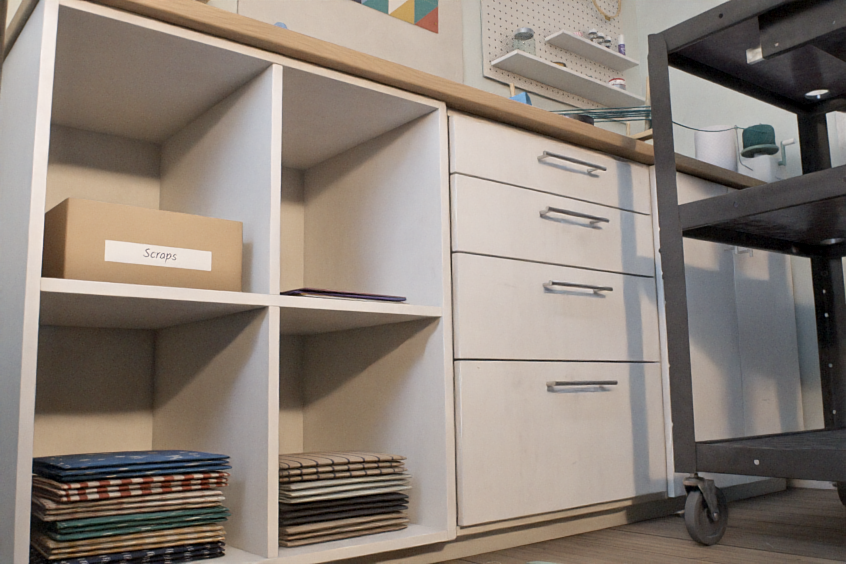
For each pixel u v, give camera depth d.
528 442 1.519
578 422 1.620
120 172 1.584
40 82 1.019
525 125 1.632
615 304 1.749
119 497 1.081
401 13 2.155
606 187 1.783
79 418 1.473
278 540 1.243
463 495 1.398
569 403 1.609
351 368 1.640
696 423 1.895
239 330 1.277
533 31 2.375
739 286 2.110
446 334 1.417
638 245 1.834
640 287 1.819
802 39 1.405
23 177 1.045
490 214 1.531
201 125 1.477
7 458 0.993
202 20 1.150
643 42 2.909
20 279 1.007
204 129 1.464
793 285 2.388
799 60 1.739
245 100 1.330
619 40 2.737
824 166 1.977
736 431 2.010
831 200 1.468
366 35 2.067
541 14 2.544
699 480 1.484
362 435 1.589
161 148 1.644
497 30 2.396
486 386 1.466
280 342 1.769
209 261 1.187
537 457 1.530
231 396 1.281
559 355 1.608
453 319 1.457
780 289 2.262
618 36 2.742
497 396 1.481
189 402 1.418
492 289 1.508
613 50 2.781
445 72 2.236
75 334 1.488
